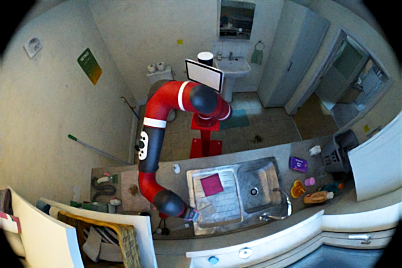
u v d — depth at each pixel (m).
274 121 2.212
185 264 0.404
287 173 0.946
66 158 0.718
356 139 0.735
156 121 0.455
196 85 0.383
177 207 0.445
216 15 1.151
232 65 1.818
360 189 0.305
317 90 2.436
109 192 0.910
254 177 1.119
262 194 1.047
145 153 0.467
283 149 1.038
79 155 0.887
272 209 0.835
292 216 0.732
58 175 0.597
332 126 2.118
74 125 0.847
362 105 2.319
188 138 2.140
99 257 0.255
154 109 0.443
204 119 1.062
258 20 1.176
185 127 2.229
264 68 2.000
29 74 0.256
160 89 0.418
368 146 0.275
